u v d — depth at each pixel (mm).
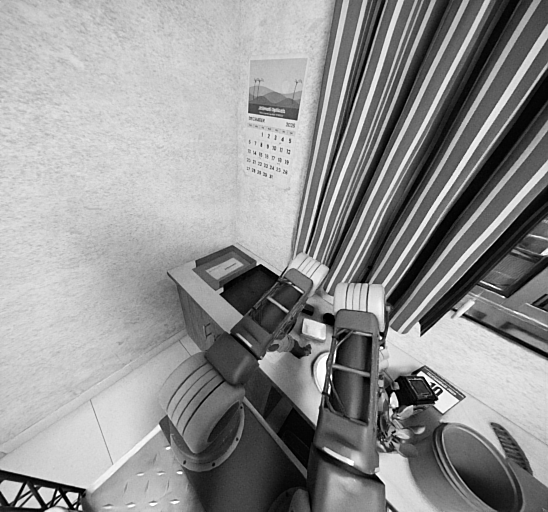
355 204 825
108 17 632
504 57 410
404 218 649
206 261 1329
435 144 626
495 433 739
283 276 498
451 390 743
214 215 1323
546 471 668
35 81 590
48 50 581
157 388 1368
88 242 877
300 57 791
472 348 777
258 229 1363
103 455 1087
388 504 575
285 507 319
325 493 240
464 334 777
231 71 977
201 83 907
